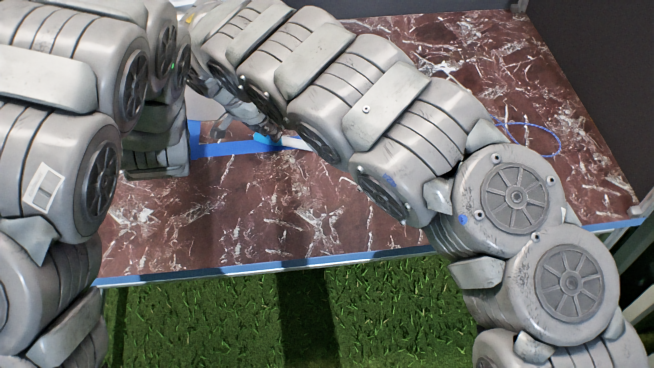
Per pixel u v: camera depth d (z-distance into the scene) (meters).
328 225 0.907
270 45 0.448
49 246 0.284
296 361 1.463
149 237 0.894
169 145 0.553
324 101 0.402
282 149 1.021
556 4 1.154
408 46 1.227
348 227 0.903
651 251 1.382
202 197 0.948
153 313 1.558
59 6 0.336
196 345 1.494
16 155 0.265
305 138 0.450
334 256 0.872
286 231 0.900
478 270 0.376
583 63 1.073
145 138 0.520
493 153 0.375
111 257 0.868
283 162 1.000
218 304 1.578
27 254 0.274
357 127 0.389
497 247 0.359
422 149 0.381
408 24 1.285
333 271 1.648
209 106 1.036
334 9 1.273
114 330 1.514
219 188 0.961
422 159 0.381
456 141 0.388
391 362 1.458
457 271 0.419
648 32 0.848
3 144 0.266
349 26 1.281
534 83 1.140
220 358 1.460
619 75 0.950
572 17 1.093
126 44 0.312
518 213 0.364
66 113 0.288
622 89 0.945
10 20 0.297
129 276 0.848
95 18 0.321
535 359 0.351
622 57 0.933
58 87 0.283
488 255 0.374
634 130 0.922
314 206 0.933
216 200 0.944
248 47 0.457
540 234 0.362
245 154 1.014
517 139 1.032
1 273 0.264
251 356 1.473
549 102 1.101
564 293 0.351
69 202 0.274
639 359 0.355
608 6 0.955
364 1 1.263
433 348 1.482
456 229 0.381
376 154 0.385
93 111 0.304
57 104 0.281
